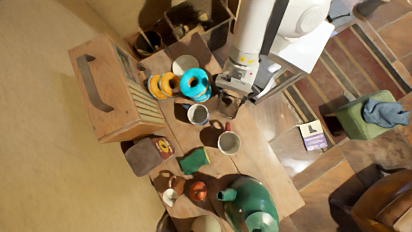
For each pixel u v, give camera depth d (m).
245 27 0.211
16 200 0.176
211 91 0.492
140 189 0.409
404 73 1.266
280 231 1.087
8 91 0.229
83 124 0.342
